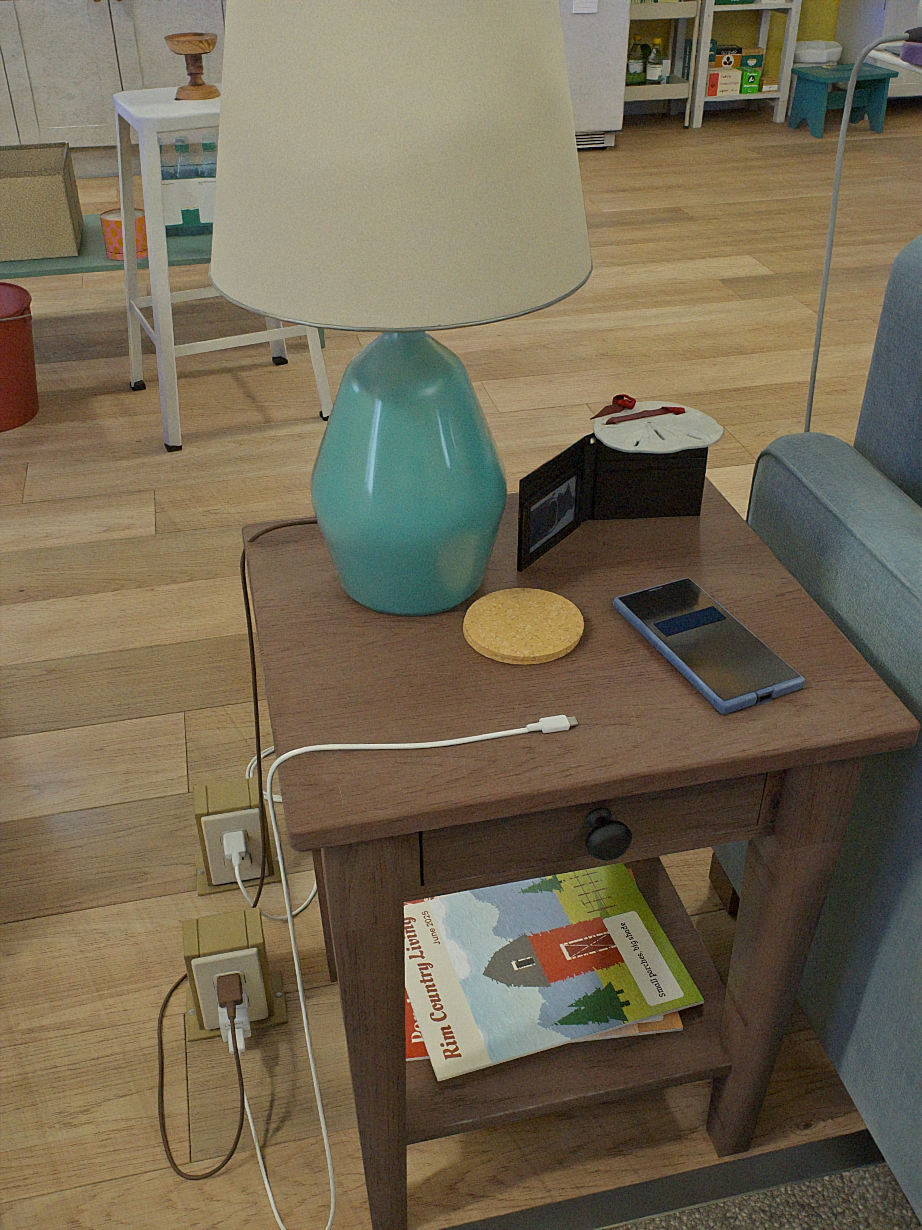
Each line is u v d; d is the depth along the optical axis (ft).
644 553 3.318
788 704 2.755
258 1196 3.721
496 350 9.528
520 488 3.098
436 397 2.772
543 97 2.324
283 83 2.223
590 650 2.937
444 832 2.700
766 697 2.761
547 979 3.772
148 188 7.252
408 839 2.695
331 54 2.162
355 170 2.236
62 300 10.571
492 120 2.248
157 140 7.134
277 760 2.592
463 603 3.115
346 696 2.791
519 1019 3.648
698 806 2.849
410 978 3.778
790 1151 3.824
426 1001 3.705
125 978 4.420
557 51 2.357
